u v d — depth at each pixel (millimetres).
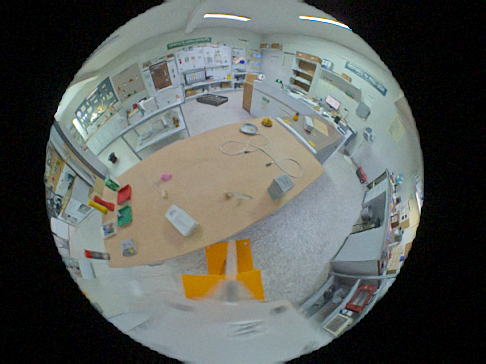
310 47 893
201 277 309
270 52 2062
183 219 356
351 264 477
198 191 482
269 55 2210
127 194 449
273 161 574
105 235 288
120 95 1476
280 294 739
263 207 451
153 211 422
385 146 654
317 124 821
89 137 1202
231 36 1490
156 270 837
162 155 592
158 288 692
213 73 2756
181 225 344
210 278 310
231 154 586
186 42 1271
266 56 2341
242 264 976
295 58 1493
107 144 2047
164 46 1051
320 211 1270
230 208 448
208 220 421
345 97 1208
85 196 789
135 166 553
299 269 897
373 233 446
